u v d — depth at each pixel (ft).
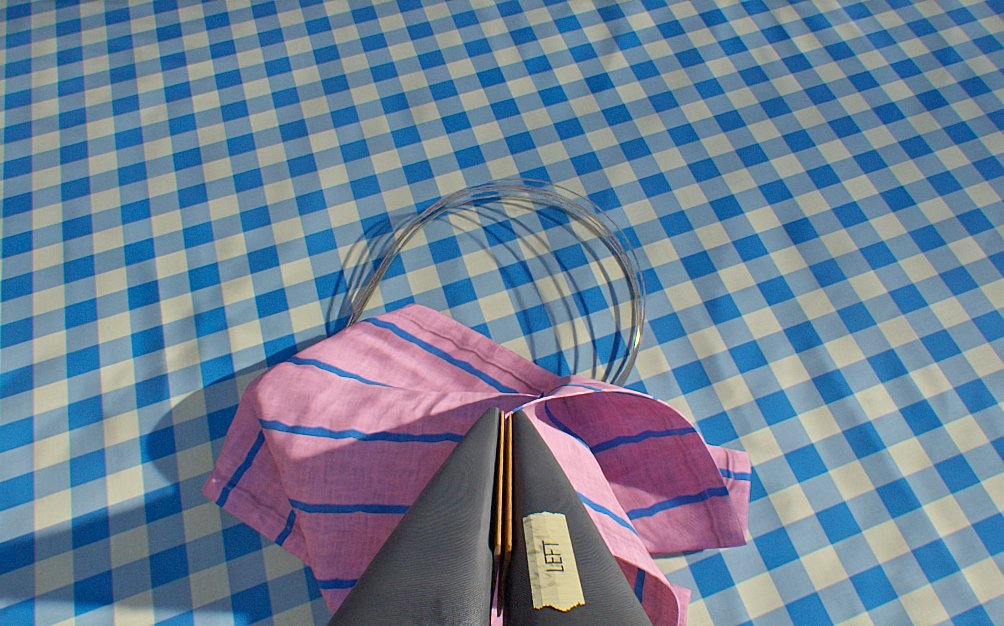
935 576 0.786
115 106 1.131
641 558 0.664
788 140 1.093
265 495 0.822
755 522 0.815
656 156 1.078
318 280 0.973
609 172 1.063
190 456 0.854
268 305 0.955
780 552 0.799
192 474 0.844
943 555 0.797
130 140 1.097
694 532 0.767
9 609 0.772
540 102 1.133
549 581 0.346
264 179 1.059
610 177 1.059
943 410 0.880
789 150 1.083
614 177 1.059
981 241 1.001
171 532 0.811
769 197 1.040
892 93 1.140
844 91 1.143
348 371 0.852
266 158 1.078
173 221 1.022
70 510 0.824
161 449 0.859
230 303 0.956
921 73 1.162
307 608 0.772
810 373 0.904
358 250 0.997
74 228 1.017
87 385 0.899
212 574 0.789
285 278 0.975
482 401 0.808
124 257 0.992
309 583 0.784
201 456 0.854
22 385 0.899
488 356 0.905
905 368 0.907
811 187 1.049
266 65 1.175
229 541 0.806
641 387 0.896
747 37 1.204
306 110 1.126
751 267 0.982
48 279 0.975
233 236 1.009
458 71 1.167
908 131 1.101
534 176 1.060
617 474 0.804
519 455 0.481
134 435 0.867
